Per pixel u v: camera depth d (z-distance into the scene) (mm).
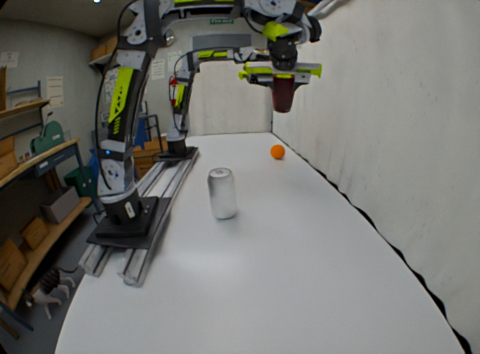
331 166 595
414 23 134
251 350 152
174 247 328
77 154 1054
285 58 301
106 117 1986
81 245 943
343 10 326
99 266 225
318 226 393
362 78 367
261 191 551
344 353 127
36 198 777
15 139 451
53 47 594
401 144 279
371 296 204
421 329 105
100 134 1771
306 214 439
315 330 173
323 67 542
